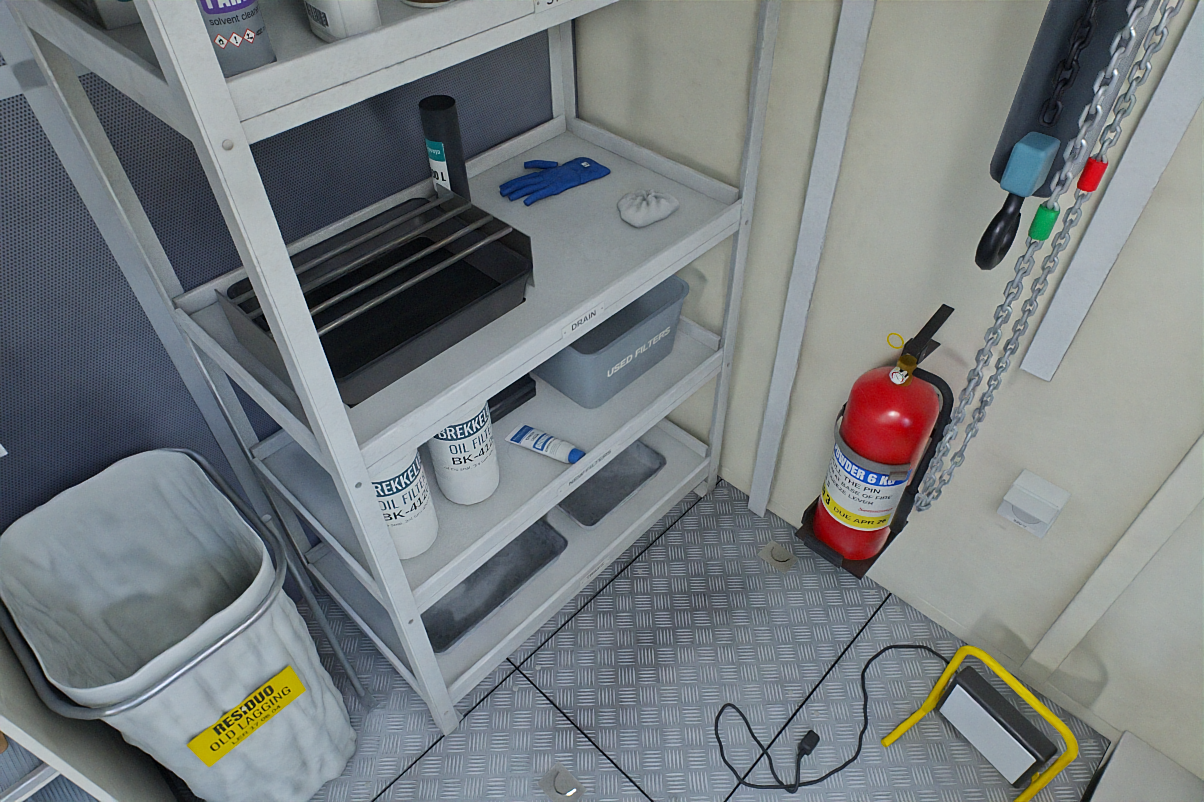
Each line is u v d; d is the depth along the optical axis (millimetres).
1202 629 1303
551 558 1716
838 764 1555
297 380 894
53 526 1232
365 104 1327
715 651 1725
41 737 943
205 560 1471
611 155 1614
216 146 686
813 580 1846
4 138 986
